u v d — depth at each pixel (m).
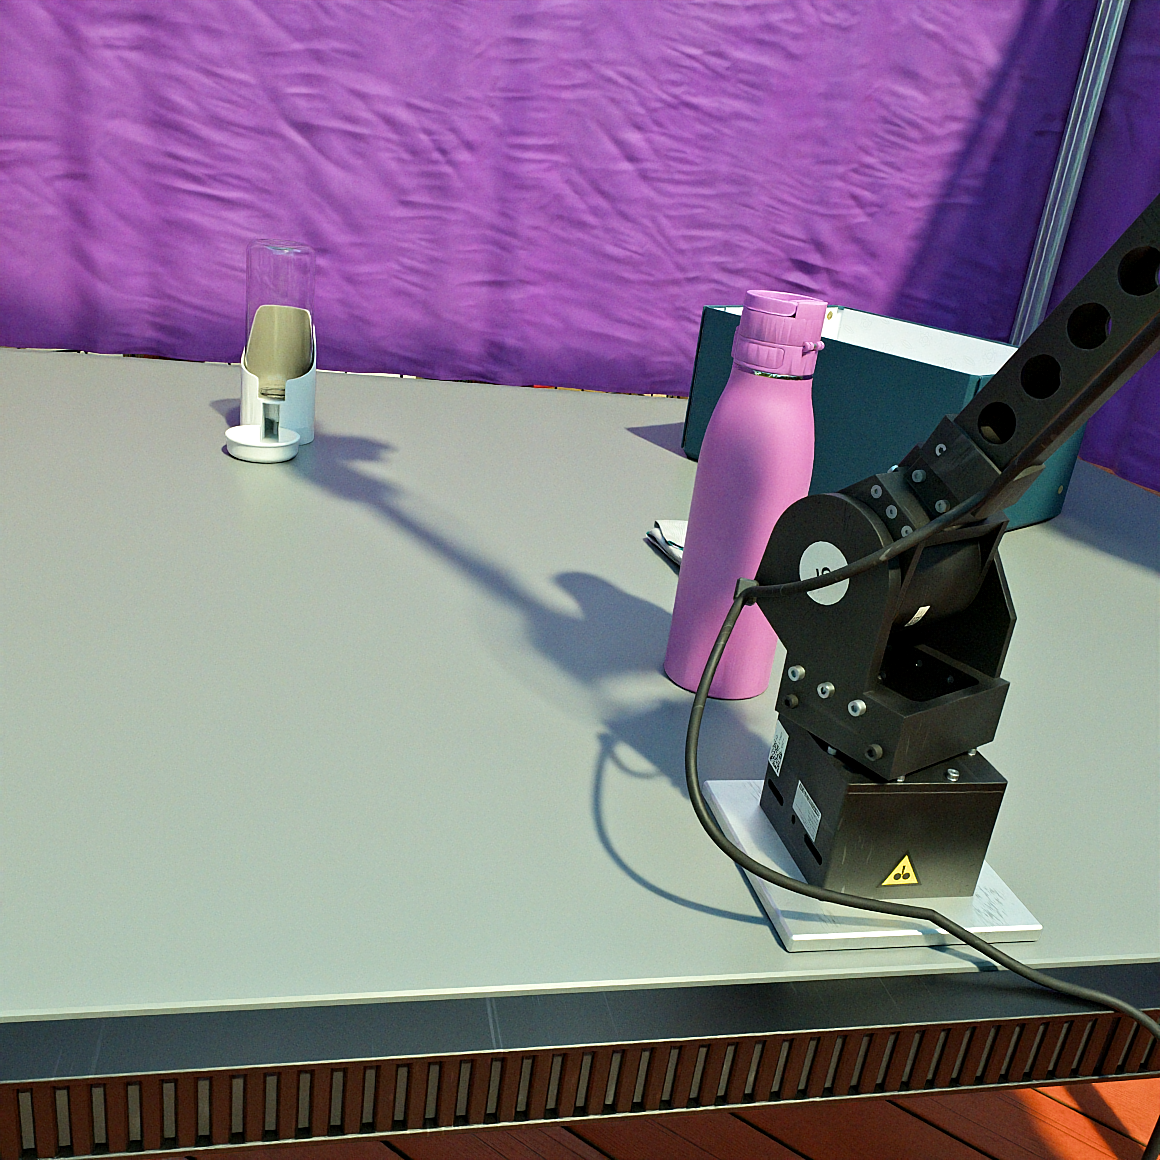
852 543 0.507
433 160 1.443
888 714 0.504
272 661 0.717
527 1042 0.448
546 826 0.584
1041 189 1.625
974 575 0.537
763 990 0.493
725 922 0.529
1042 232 1.624
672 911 0.532
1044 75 1.558
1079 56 1.561
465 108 1.421
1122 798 0.685
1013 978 0.521
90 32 1.307
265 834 0.549
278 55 1.363
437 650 0.761
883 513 0.503
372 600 0.825
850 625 0.515
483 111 1.434
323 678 0.704
